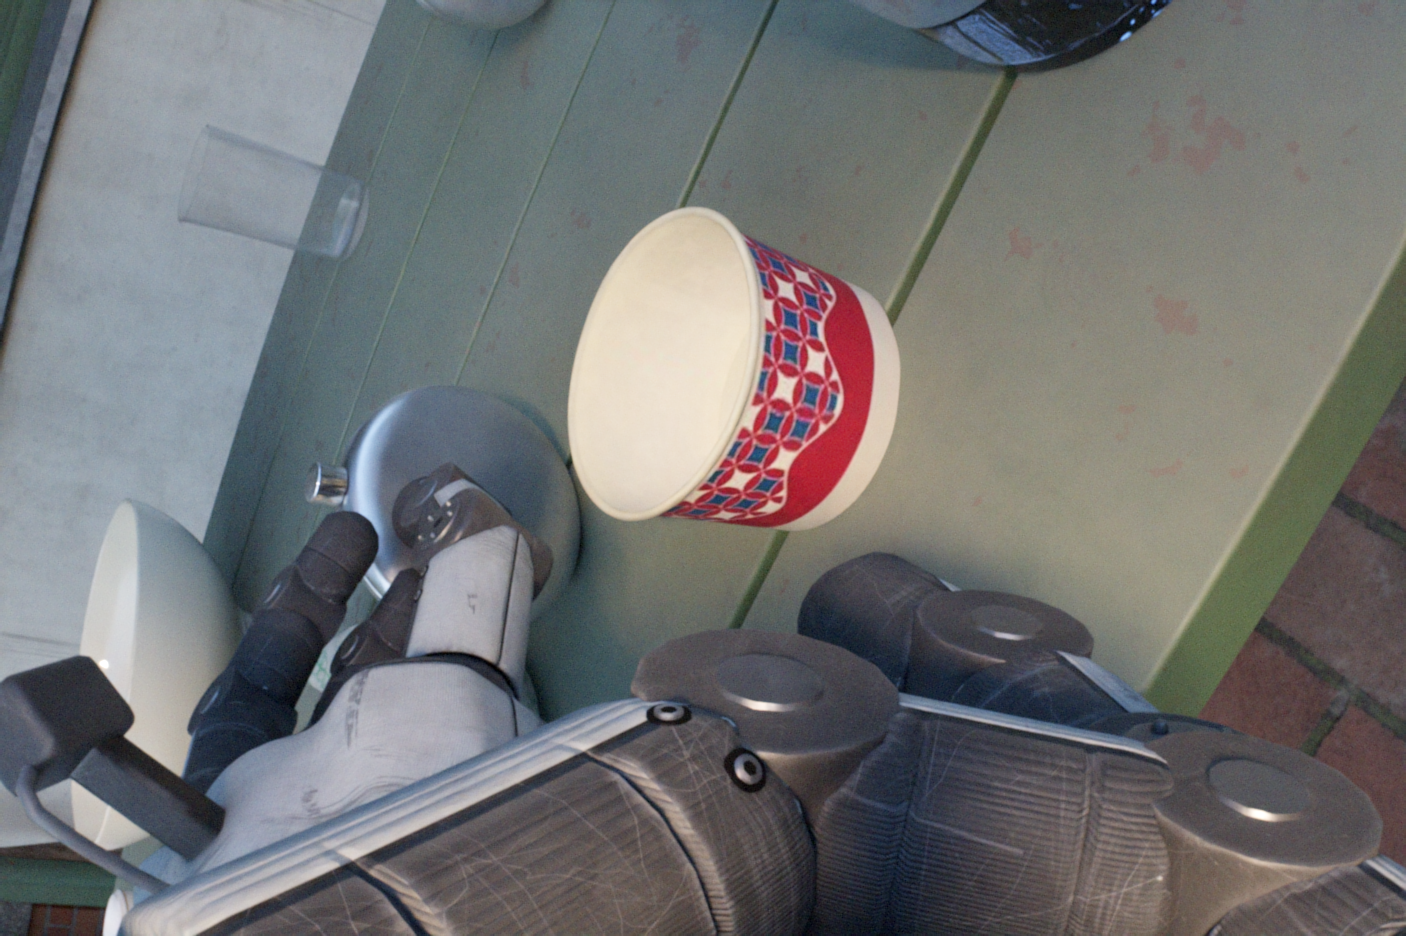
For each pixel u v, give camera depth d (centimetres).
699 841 7.8
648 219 45.3
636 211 46.1
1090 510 26.6
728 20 43.4
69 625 179.5
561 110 53.8
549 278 51.2
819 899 8.8
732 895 7.8
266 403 87.1
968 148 32.1
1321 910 7.5
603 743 8.4
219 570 76.7
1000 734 9.2
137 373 166.4
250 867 6.7
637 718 8.8
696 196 42.8
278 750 22.6
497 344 54.3
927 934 8.6
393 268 68.7
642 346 36.5
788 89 39.4
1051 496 27.6
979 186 31.3
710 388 38.1
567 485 44.6
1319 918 7.5
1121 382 26.6
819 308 31.0
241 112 156.1
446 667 23.3
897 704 9.6
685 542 39.3
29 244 149.8
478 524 29.1
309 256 85.1
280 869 6.6
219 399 174.8
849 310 32.0
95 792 20.0
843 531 33.2
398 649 35.1
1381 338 22.6
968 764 8.9
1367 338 22.3
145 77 147.3
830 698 9.6
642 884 7.3
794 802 8.6
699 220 32.2
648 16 48.6
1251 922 7.8
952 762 8.9
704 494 30.4
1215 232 25.1
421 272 64.6
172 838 20.7
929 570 30.3
